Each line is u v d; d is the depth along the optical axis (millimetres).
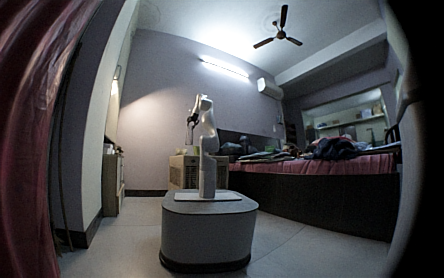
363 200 253
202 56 2291
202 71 2231
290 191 803
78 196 545
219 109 2214
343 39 901
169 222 491
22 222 194
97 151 840
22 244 173
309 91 3129
